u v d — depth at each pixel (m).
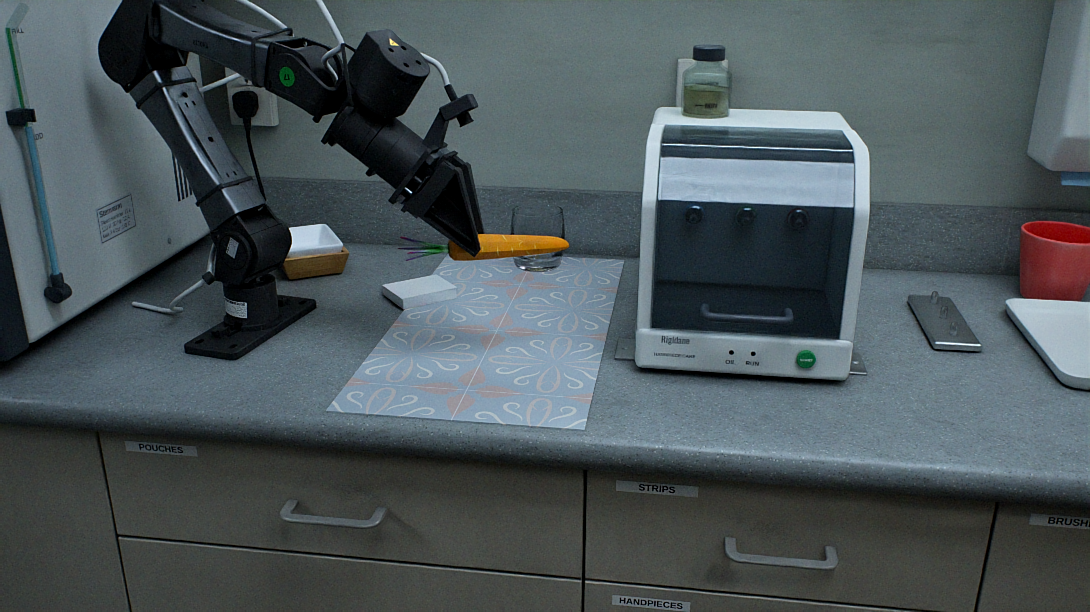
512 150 1.522
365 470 1.063
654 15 1.419
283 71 1.055
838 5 1.378
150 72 1.170
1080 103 1.256
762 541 1.024
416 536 1.085
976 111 1.403
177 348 1.196
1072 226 1.375
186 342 1.213
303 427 1.029
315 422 1.028
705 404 1.062
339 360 1.165
